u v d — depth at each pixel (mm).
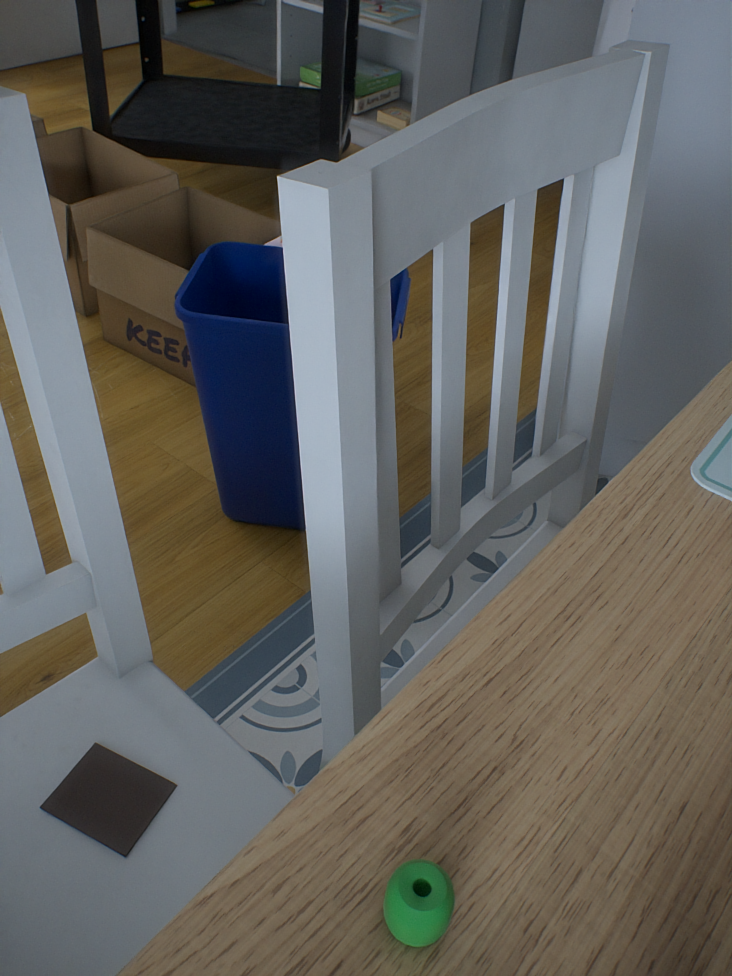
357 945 332
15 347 598
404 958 329
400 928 322
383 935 335
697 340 1507
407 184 502
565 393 861
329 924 337
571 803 381
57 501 677
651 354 1542
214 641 1378
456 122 523
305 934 333
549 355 784
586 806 381
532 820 374
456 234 589
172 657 1350
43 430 630
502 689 424
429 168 517
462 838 366
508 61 2889
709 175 1335
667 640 454
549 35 2769
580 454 878
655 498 538
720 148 1308
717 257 1411
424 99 2783
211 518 1586
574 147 658
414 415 1859
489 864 358
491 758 395
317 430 530
